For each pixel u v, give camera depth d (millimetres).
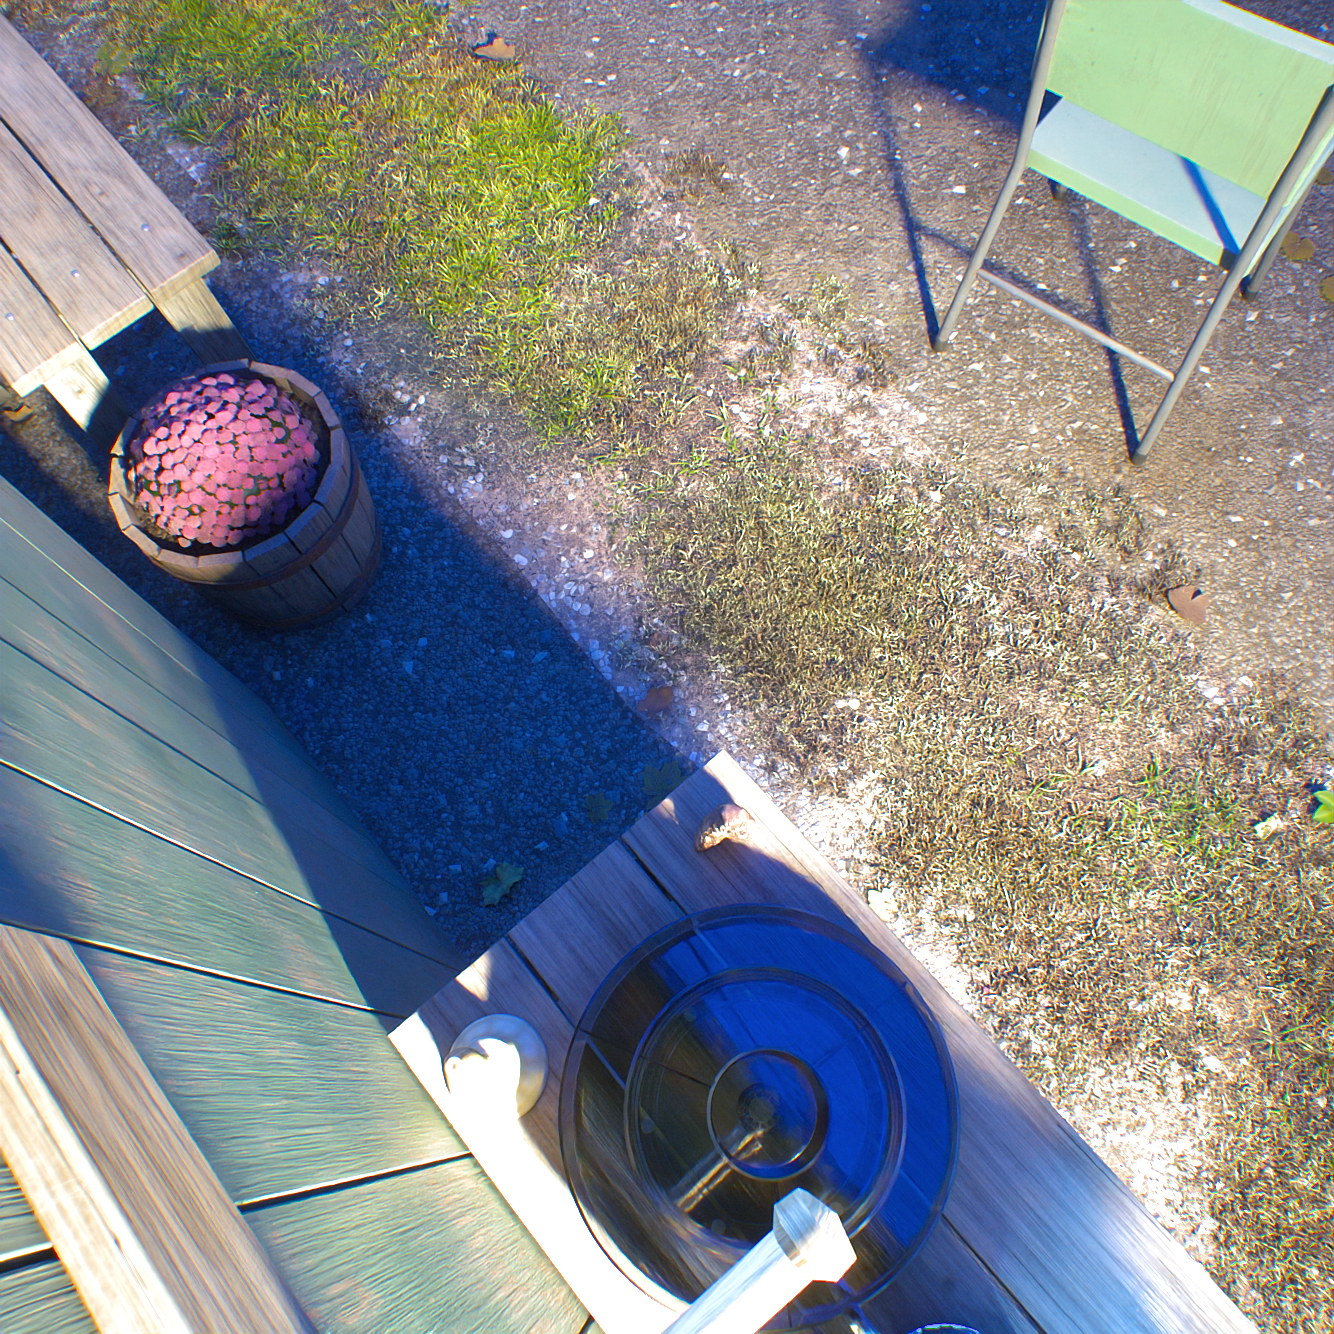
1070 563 1937
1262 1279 1543
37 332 1676
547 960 913
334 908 1102
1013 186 1782
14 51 1900
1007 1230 824
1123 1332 795
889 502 2017
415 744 1894
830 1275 320
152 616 1441
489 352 2176
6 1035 345
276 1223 474
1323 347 2097
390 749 1893
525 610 1976
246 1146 506
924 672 1892
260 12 2541
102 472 2123
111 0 2585
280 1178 513
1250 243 1567
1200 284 2162
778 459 2060
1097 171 1711
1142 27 1388
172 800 843
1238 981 1685
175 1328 313
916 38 2436
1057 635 1910
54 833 574
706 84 2412
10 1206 324
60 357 1664
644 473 2060
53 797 613
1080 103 1560
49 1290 313
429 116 2405
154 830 743
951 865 1772
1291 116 1359
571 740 1883
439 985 1337
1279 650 1881
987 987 1704
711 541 2003
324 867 1219
